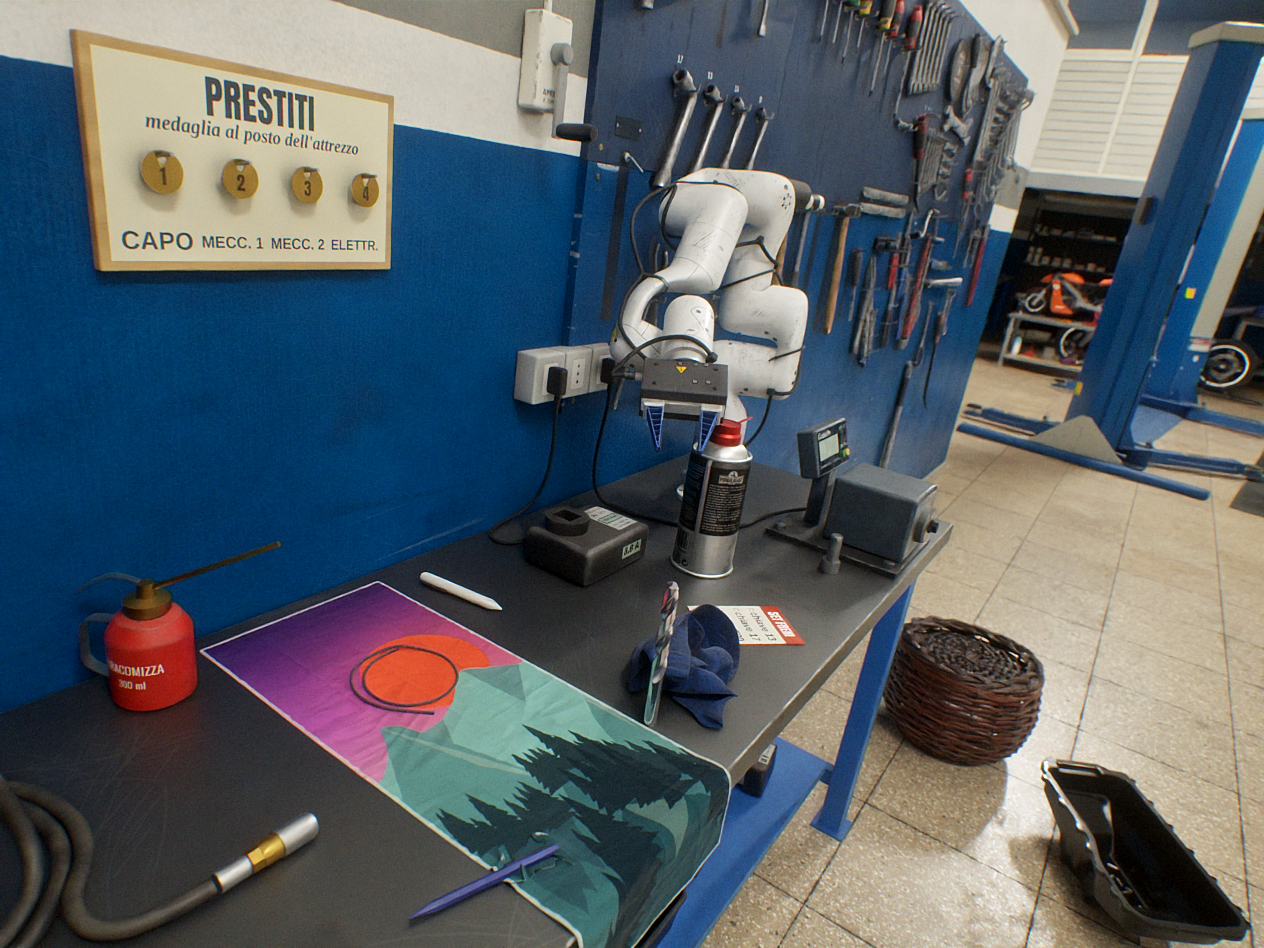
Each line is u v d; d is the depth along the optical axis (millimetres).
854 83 1960
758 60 1557
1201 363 7350
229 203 809
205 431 878
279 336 916
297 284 915
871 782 2045
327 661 913
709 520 1201
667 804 761
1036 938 1649
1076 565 3622
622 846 706
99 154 703
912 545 1379
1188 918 1668
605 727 862
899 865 1791
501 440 1300
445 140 1023
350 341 998
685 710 910
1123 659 2834
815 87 1794
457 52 996
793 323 1383
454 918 621
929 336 3385
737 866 1513
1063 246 10784
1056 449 5397
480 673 927
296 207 869
